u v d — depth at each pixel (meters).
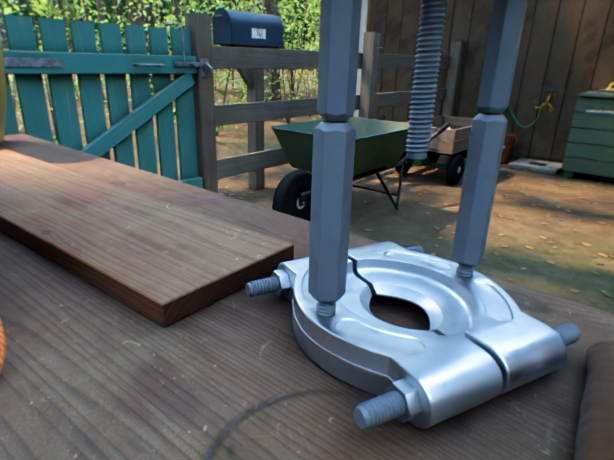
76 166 0.742
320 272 0.261
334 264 0.259
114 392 0.251
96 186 0.566
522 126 4.522
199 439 0.221
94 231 0.423
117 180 0.667
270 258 0.384
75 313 0.325
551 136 4.485
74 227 0.432
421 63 0.253
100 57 1.980
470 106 4.913
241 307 0.338
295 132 2.561
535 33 4.358
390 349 0.245
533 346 0.255
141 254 0.378
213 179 2.628
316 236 0.256
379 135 2.538
